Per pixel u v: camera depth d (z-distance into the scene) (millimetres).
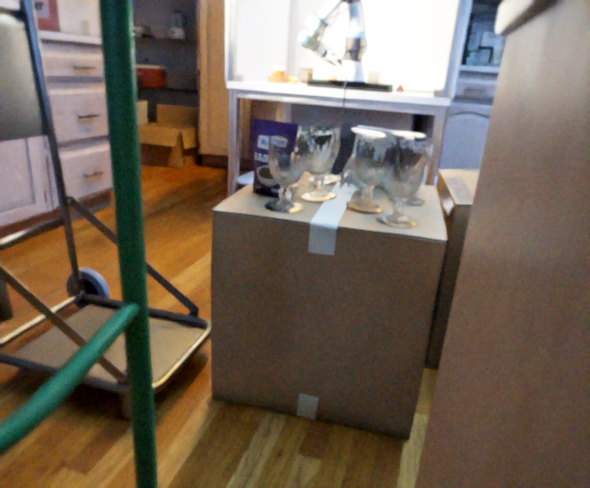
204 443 1104
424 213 1145
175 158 3838
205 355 1435
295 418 1202
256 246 1071
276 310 1115
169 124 4087
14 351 1394
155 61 4438
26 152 2080
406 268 1010
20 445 1064
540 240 221
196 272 1996
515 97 381
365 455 1100
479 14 3550
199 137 3891
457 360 471
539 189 241
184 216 2701
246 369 1193
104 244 2226
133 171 421
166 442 1099
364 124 3260
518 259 263
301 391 1178
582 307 152
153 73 4140
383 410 1142
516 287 256
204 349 1465
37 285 1795
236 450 1090
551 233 204
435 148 2180
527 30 378
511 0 409
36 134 1348
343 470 1054
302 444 1120
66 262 2008
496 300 310
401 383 1105
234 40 2295
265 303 1115
